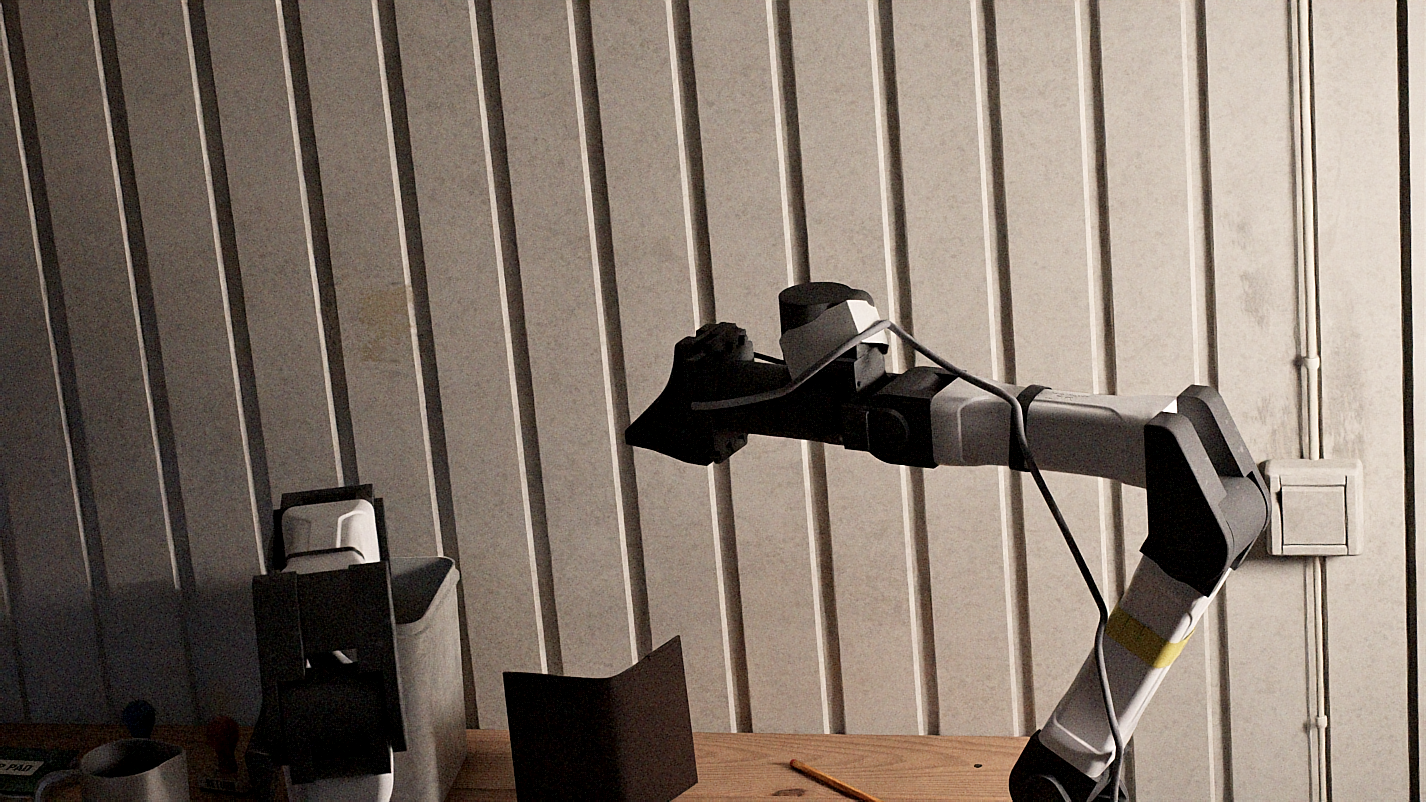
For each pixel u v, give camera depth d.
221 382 3.089
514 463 3.058
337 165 2.991
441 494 3.091
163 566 3.168
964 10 2.829
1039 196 2.872
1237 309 2.871
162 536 3.157
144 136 3.019
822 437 2.676
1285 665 2.975
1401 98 2.788
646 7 2.883
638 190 2.943
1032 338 2.917
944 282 2.916
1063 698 2.665
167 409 3.117
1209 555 2.526
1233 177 2.832
